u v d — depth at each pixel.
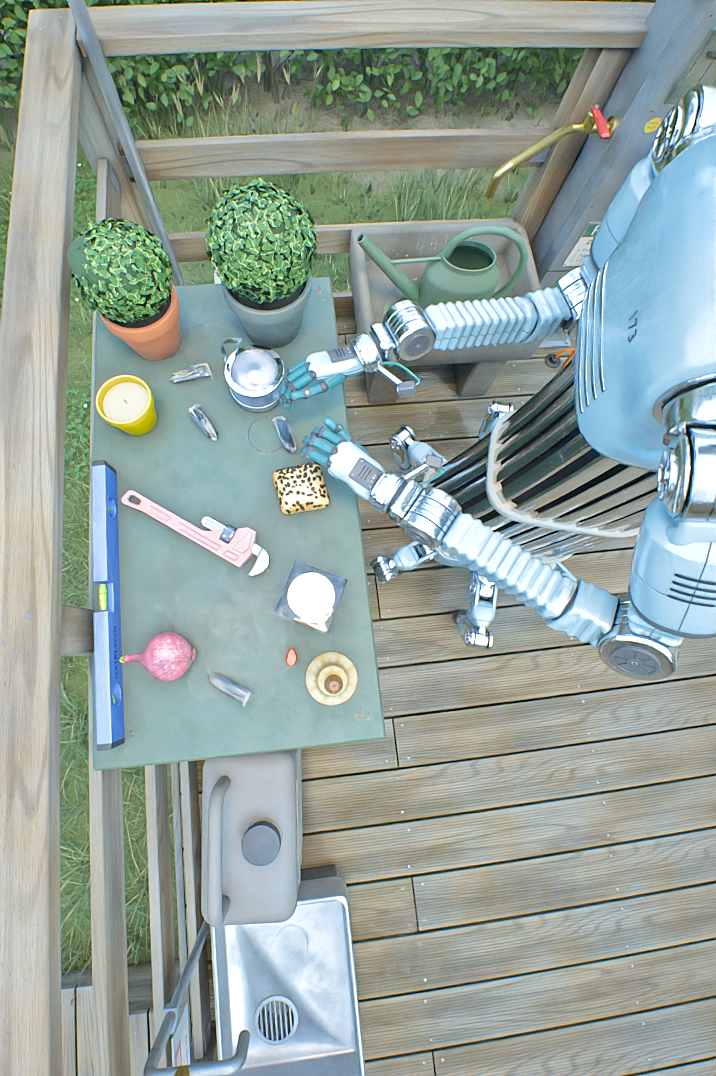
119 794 0.864
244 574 0.814
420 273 1.490
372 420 1.696
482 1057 1.277
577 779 1.455
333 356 0.757
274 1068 1.134
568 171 1.256
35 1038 0.522
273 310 0.783
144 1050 1.384
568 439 0.778
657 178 0.521
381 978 1.312
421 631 1.538
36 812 0.576
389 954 1.326
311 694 0.770
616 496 0.792
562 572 1.351
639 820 1.436
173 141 1.116
